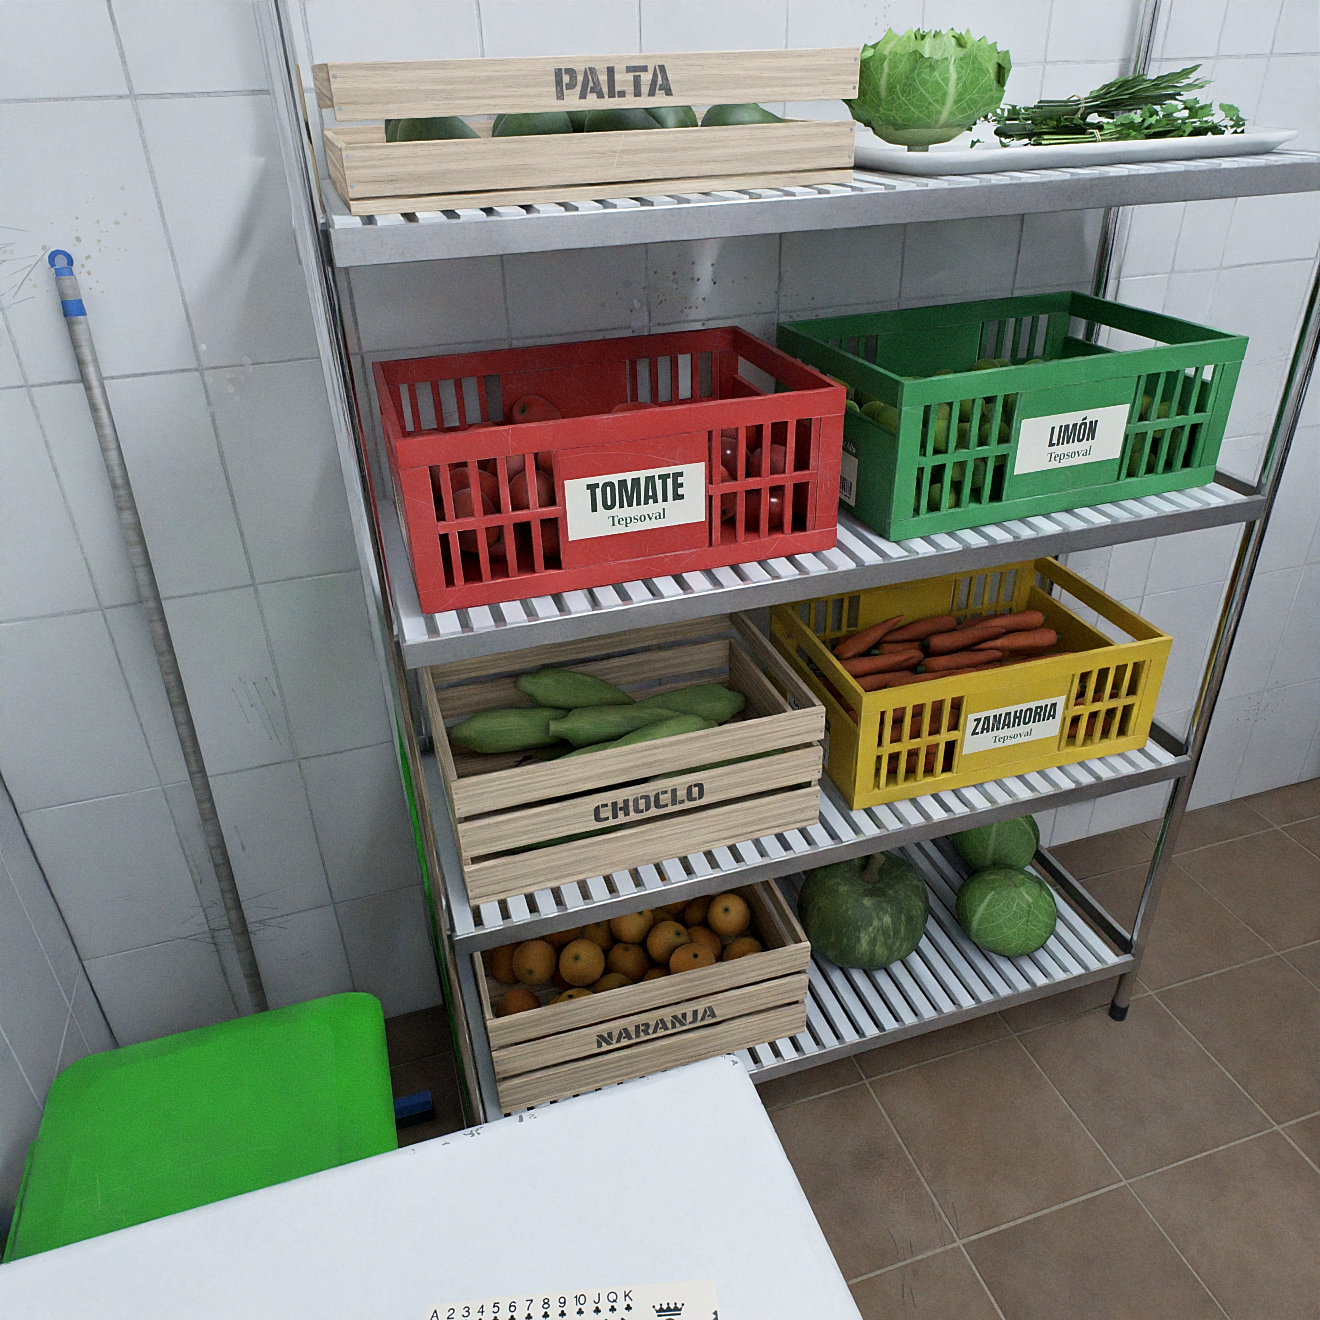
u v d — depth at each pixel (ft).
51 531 4.437
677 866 4.610
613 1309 2.132
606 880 6.048
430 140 3.060
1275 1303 4.801
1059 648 5.782
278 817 5.454
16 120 3.741
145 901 5.447
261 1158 3.406
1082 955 5.938
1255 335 5.923
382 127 3.883
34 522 4.400
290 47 2.689
